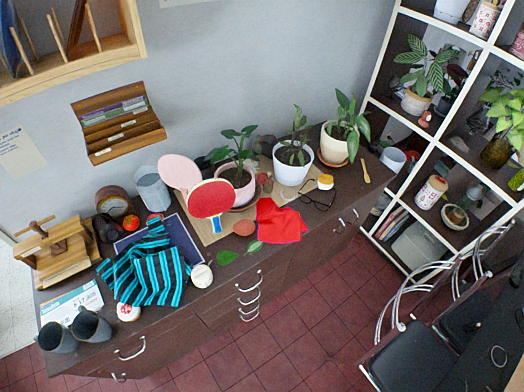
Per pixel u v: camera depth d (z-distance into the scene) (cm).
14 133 54.8
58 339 55.6
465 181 146.7
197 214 73.9
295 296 150.2
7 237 70.2
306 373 121.9
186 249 80.4
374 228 163.6
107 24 53.5
